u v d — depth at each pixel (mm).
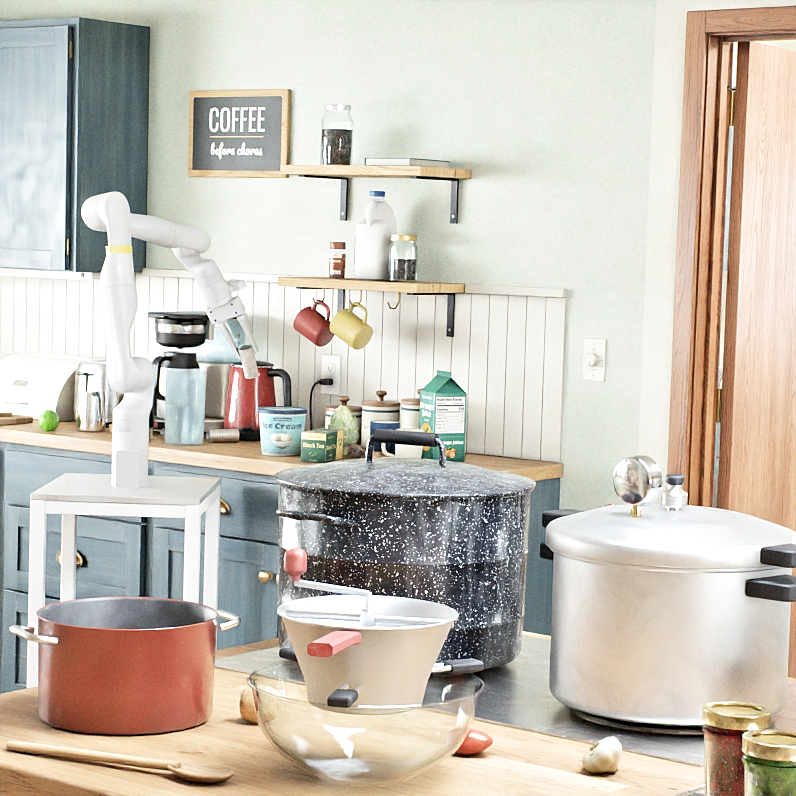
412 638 2321
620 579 2620
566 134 5692
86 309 6851
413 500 2835
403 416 5877
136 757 2402
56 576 6159
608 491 5660
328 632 2313
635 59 5549
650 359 5561
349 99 6150
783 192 5760
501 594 2917
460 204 5920
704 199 5454
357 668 2324
